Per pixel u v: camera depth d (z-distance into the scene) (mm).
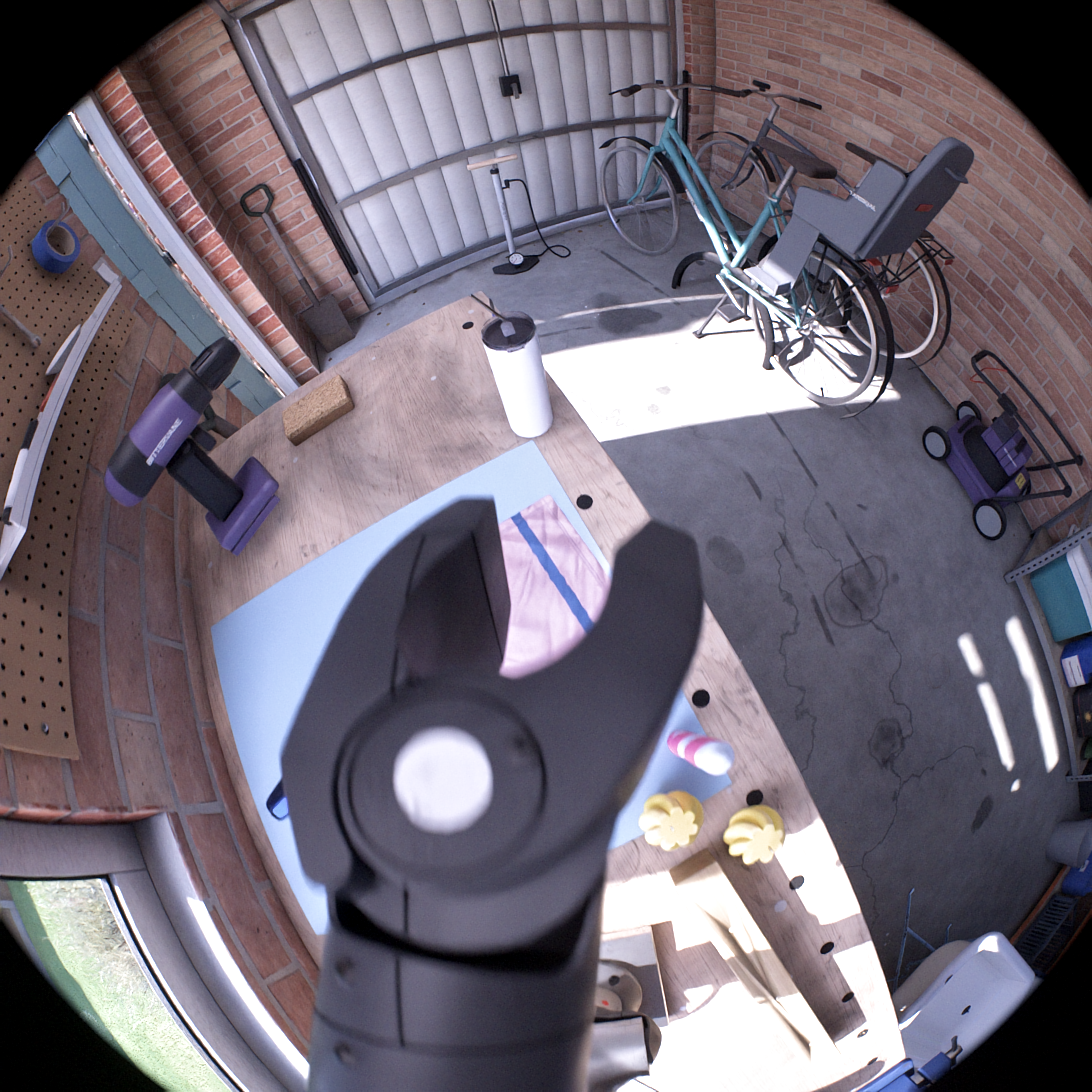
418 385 576
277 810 335
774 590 1272
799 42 624
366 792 69
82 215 461
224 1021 179
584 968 61
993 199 519
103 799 215
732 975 280
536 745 75
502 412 538
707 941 303
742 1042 232
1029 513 1126
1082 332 459
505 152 1550
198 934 238
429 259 1980
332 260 1638
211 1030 150
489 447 521
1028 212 393
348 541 503
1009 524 1175
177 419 318
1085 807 531
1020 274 634
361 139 1188
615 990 267
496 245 2086
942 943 646
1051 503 966
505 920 61
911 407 1426
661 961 302
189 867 271
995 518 1077
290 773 70
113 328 404
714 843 344
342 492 531
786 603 1252
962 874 758
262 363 1587
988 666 1025
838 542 1289
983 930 577
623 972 283
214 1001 196
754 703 386
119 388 442
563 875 68
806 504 1350
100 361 371
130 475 298
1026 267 583
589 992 59
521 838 63
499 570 164
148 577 434
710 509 1390
